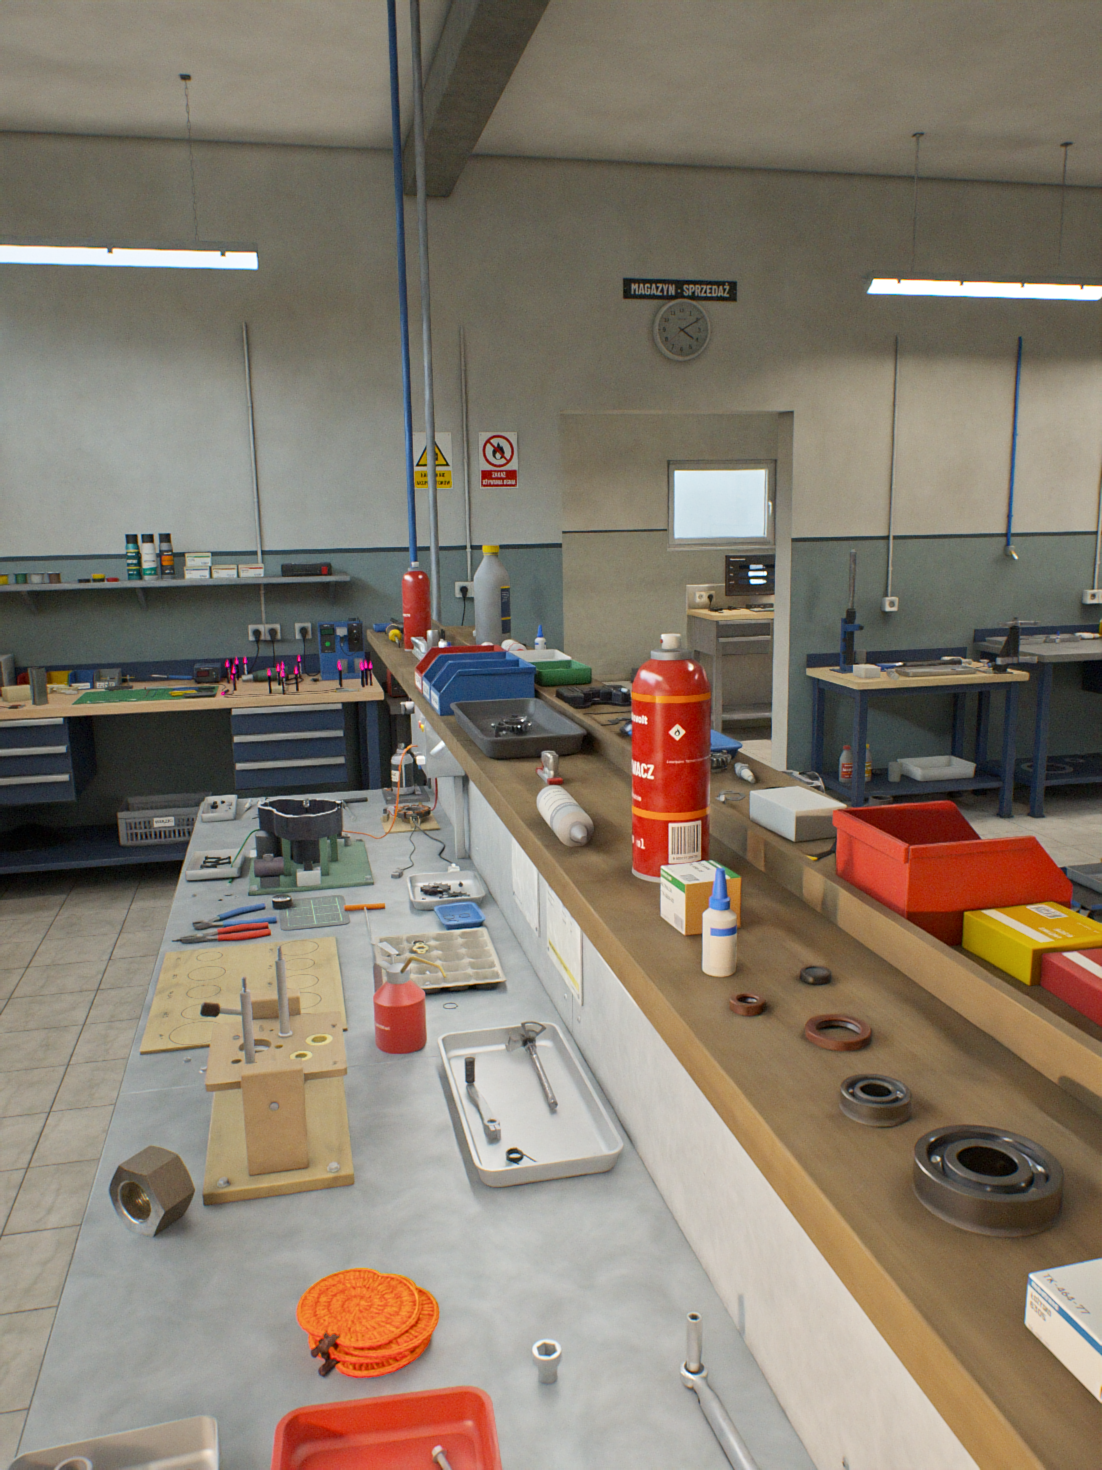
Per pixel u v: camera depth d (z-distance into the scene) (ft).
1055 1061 1.965
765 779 4.268
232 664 18.046
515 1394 3.291
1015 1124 1.842
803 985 2.401
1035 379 21.091
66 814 18.680
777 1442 3.102
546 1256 3.906
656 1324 3.567
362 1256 3.924
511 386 18.991
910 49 14.323
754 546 38.475
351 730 19.471
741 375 19.832
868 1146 1.787
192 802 18.280
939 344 20.541
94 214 17.138
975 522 21.363
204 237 17.533
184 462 18.076
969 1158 1.687
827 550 20.802
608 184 18.729
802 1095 1.948
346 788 19.639
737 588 28.210
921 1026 2.200
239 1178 4.312
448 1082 5.129
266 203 17.638
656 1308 3.639
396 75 9.651
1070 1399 1.270
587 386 19.272
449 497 19.105
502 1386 3.323
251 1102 4.268
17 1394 7.268
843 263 19.864
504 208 18.436
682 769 3.025
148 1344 3.518
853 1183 1.689
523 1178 4.310
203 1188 4.253
